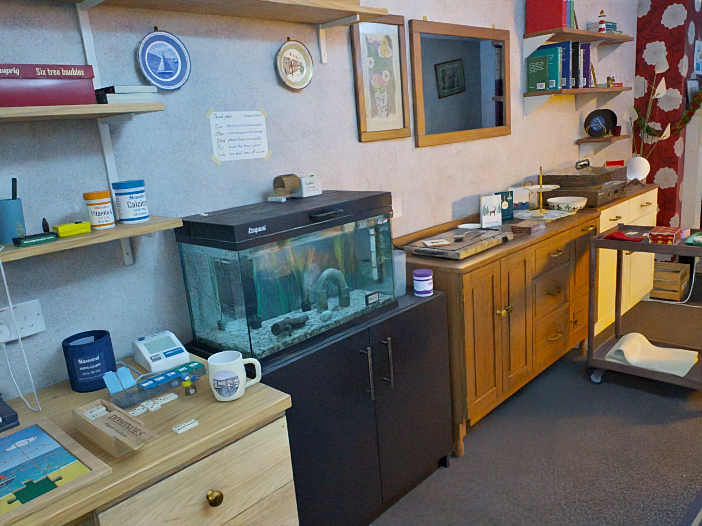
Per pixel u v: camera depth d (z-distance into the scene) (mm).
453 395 2169
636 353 2703
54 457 1088
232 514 1230
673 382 2467
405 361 1890
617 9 3851
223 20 1716
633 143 4338
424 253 2163
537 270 2428
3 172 1343
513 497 1994
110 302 1563
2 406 1261
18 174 1366
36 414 1297
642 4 4081
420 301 1940
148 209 1612
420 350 1945
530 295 2414
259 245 1456
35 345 1436
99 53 1469
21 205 1302
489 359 2225
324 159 2075
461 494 2034
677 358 2646
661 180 4261
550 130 3339
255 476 1264
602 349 2834
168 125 1627
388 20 2206
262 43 1826
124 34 1510
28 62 1355
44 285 1436
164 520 1110
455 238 2322
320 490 1661
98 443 1133
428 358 1985
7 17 1314
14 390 1413
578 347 3082
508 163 3031
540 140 3263
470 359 2117
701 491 1938
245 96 1802
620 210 3203
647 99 4201
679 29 3959
